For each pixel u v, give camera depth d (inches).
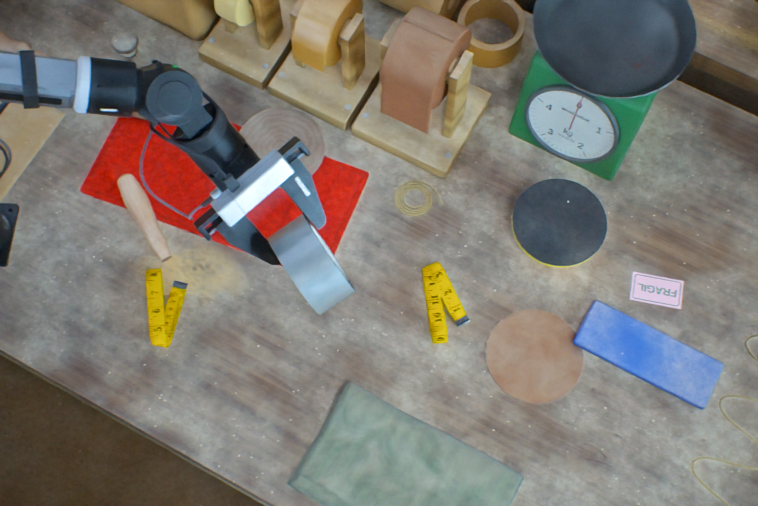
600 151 55.77
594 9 52.79
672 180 57.44
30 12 61.20
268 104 59.06
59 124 58.56
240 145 44.98
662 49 51.72
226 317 54.54
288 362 53.68
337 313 54.63
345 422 51.89
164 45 60.42
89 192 56.89
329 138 58.30
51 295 54.94
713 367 53.08
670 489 51.43
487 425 52.54
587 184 57.34
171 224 56.23
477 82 59.61
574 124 55.23
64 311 54.63
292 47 60.40
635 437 52.35
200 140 43.70
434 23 51.25
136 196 55.39
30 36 60.61
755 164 57.81
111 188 56.98
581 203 54.52
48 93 41.87
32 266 55.52
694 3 60.17
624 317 53.99
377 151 58.02
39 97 42.04
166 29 60.81
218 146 44.36
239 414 52.70
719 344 54.10
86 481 83.39
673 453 52.07
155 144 57.92
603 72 51.50
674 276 55.43
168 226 56.37
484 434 52.38
